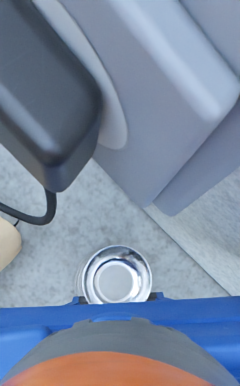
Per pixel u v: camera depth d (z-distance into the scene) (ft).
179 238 1.088
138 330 0.400
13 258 1.031
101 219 1.102
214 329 0.654
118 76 0.324
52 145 0.347
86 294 0.897
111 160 0.477
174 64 0.272
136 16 0.266
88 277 0.905
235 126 0.318
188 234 1.011
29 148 0.356
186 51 0.269
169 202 0.534
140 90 0.314
